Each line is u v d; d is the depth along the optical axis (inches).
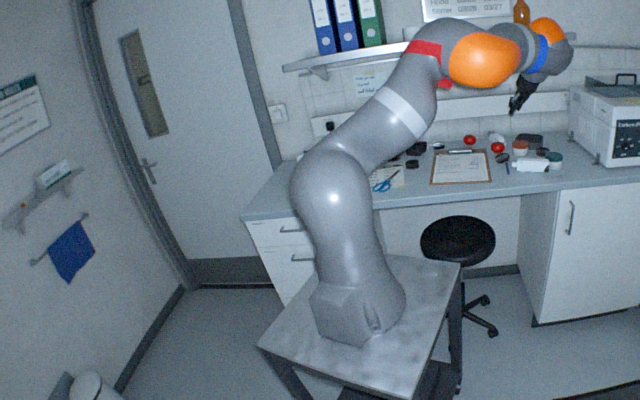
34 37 36.12
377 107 24.99
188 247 81.16
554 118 56.78
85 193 55.01
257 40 52.13
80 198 53.47
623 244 47.40
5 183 33.41
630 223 45.27
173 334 71.63
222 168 68.26
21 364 30.46
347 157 26.02
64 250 45.90
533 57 29.86
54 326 41.38
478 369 56.51
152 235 76.47
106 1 47.41
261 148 65.54
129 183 68.66
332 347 30.18
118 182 65.60
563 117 56.53
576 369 51.80
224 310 78.44
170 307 79.05
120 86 58.05
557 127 57.62
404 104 24.63
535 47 29.37
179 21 51.61
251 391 57.11
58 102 46.20
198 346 68.00
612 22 46.82
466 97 55.26
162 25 51.75
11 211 34.75
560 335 59.12
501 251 72.84
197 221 76.31
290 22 50.57
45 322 39.31
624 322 57.56
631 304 54.86
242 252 80.57
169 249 78.39
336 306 27.28
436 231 56.65
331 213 23.92
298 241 49.58
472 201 66.56
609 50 49.21
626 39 47.98
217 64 56.46
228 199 72.40
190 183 70.62
